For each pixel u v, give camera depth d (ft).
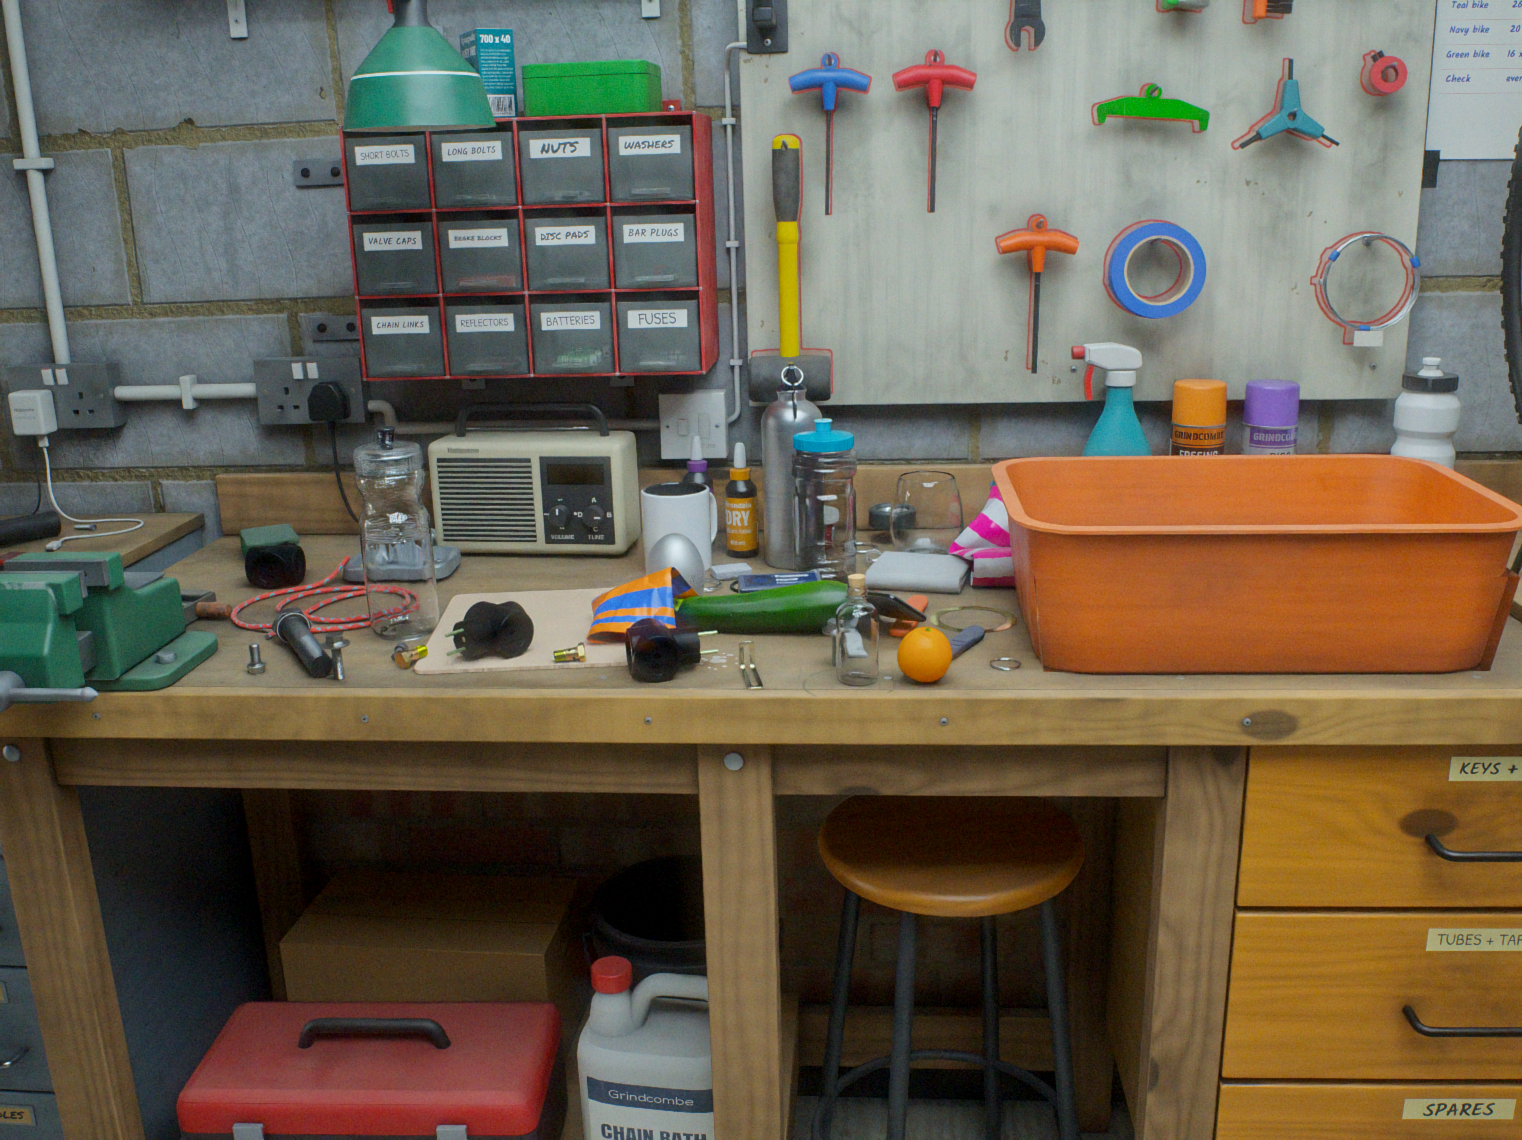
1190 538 3.972
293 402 5.933
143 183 5.839
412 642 4.658
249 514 6.141
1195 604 4.052
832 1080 5.773
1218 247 5.442
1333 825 4.139
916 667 4.084
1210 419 5.419
